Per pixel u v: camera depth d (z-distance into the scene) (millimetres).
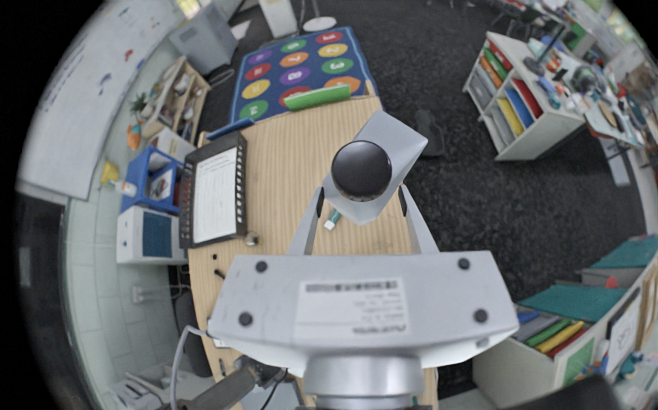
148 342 831
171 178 1029
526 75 650
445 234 1234
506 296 70
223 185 568
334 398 60
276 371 362
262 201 558
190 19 739
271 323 67
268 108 1432
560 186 1210
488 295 71
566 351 387
